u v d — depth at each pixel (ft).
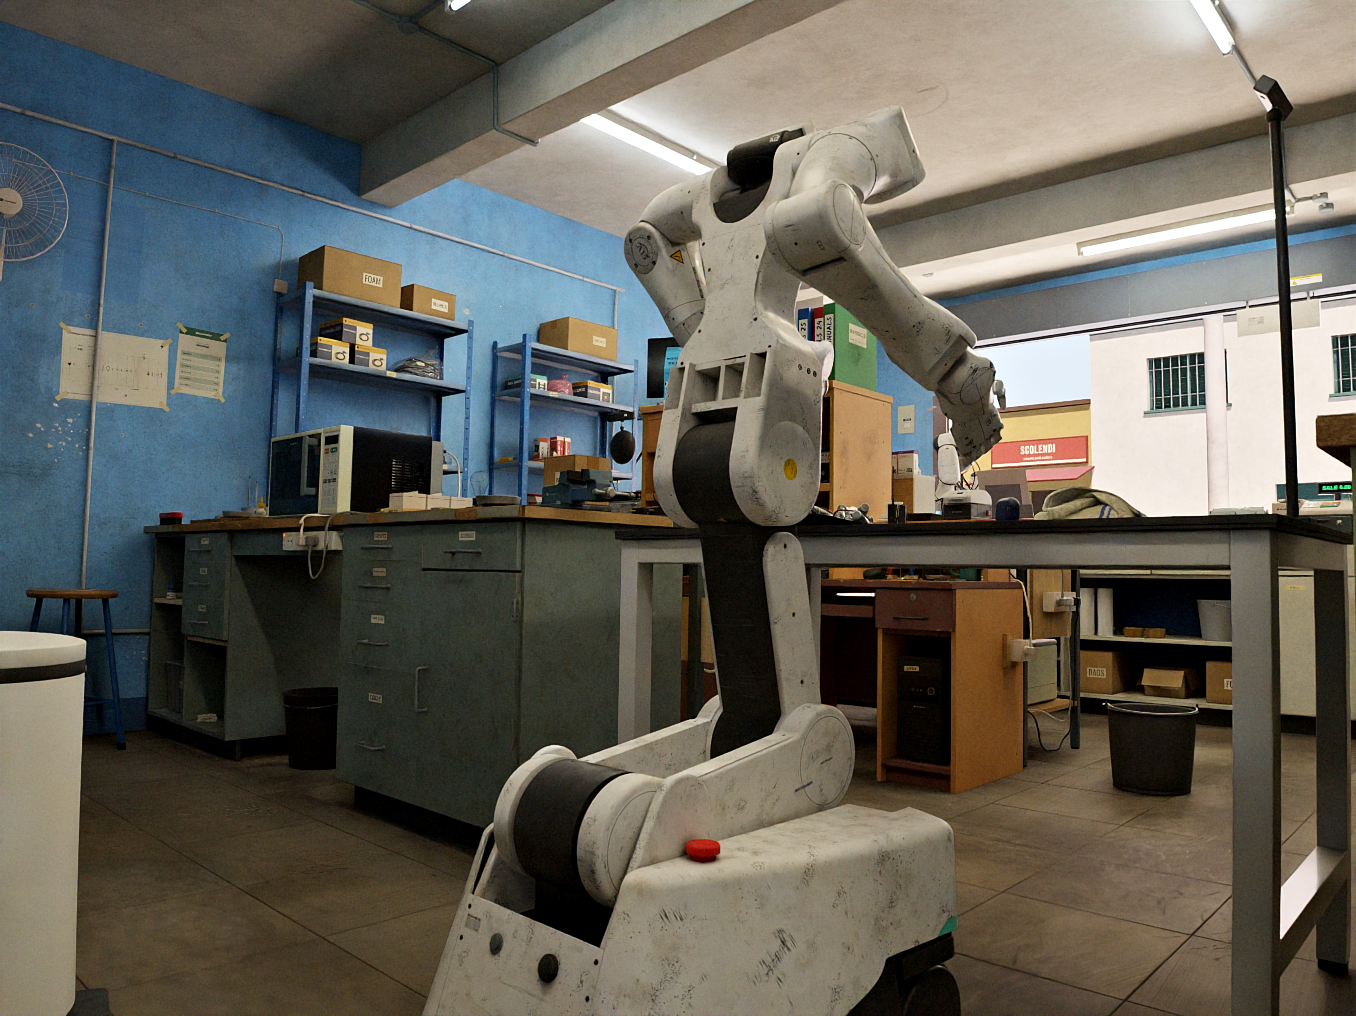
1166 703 15.494
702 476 4.429
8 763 3.910
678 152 15.838
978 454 5.023
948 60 12.973
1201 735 14.201
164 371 13.509
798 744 4.360
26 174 12.265
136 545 13.158
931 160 16.193
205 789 9.765
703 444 4.471
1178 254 20.496
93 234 12.860
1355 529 3.103
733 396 4.609
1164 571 15.602
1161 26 11.936
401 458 10.484
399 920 6.272
